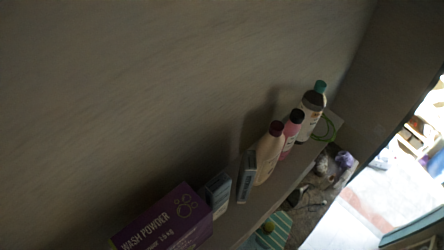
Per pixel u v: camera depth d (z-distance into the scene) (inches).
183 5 10.03
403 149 116.11
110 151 12.53
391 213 90.72
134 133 13.23
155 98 12.80
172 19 10.15
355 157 70.21
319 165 64.70
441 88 89.04
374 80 51.42
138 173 16.00
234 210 25.38
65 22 6.50
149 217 15.56
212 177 27.89
